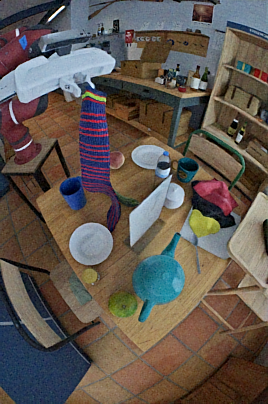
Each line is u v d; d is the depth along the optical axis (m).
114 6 0.932
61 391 0.246
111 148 1.913
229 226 0.532
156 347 0.812
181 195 0.522
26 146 0.699
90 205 0.570
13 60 0.144
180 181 0.631
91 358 0.730
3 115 0.436
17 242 1.181
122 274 0.443
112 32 1.389
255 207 0.548
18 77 0.128
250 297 0.535
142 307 0.362
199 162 1.847
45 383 0.236
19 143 0.651
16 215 1.334
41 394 0.156
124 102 1.977
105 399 0.487
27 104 0.472
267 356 0.519
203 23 0.708
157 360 0.747
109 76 1.497
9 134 0.562
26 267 0.526
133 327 0.357
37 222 1.311
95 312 0.595
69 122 2.359
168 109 1.567
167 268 0.336
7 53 0.115
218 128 1.546
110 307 0.345
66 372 0.410
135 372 0.682
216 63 1.083
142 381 0.630
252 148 1.245
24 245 1.174
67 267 0.702
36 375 0.247
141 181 0.642
